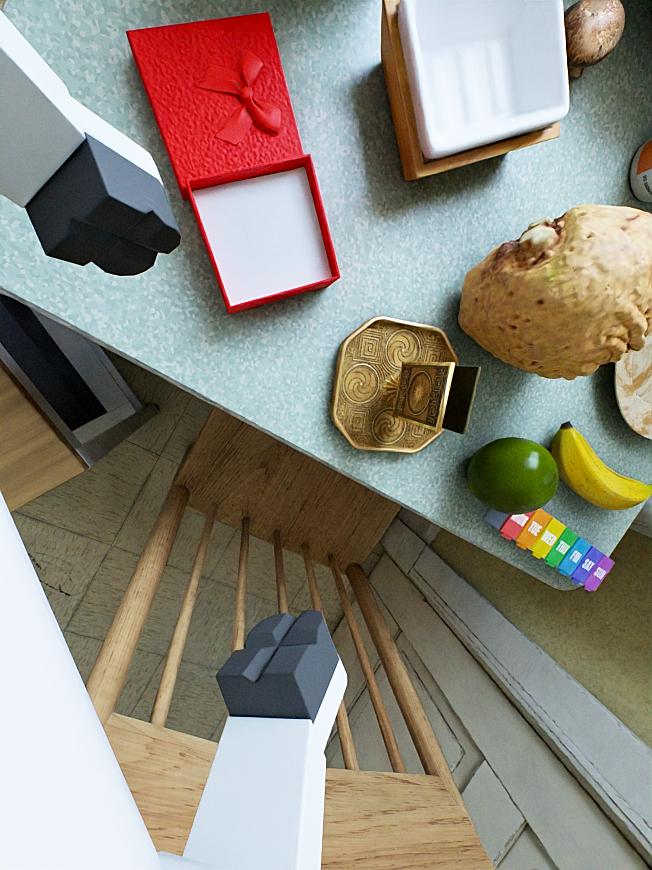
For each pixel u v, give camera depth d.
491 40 0.242
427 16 0.216
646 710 0.536
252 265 0.240
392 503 0.689
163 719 0.283
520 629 0.742
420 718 0.429
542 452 0.293
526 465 0.286
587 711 0.578
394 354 0.295
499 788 0.651
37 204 0.057
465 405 0.227
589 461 0.349
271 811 0.051
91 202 0.053
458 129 0.251
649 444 0.414
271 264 0.243
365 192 0.266
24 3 0.196
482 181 0.287
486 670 0.762
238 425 0.574
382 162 0.264
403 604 1.059
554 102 0.242
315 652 0.064
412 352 0.299
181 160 0.218
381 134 0.259
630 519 0.438
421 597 0.998
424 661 0.908
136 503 1.001
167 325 0.253
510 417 0.352
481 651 0.770
